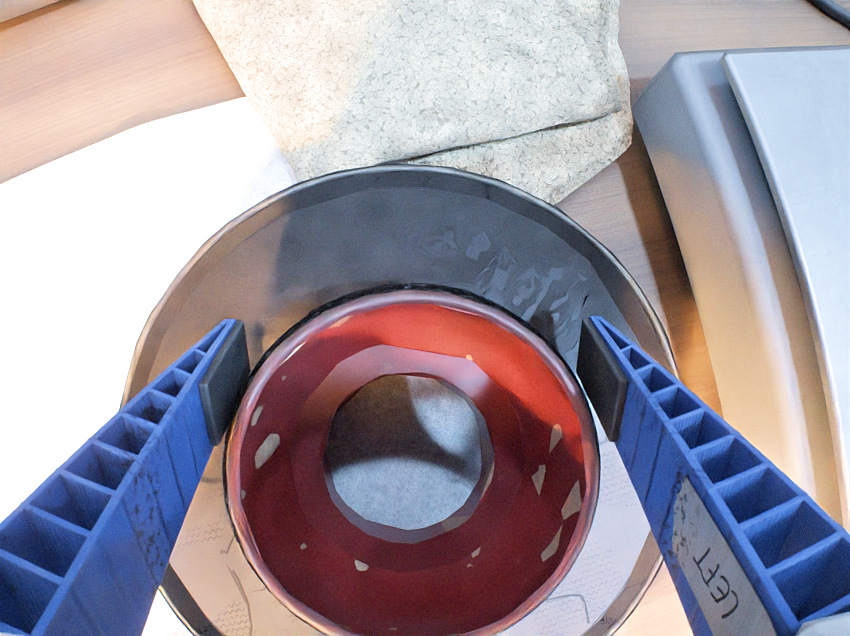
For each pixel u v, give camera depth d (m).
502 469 0.166
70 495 0.085
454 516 0.176
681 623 0.199
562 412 0.151
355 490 0.193
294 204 0.168
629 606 0.160
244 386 0.129
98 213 0.196
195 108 0.207
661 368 0.122
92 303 0.193
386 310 0.153
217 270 0.166
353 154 0.180
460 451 0.197
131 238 0.195
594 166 0.210
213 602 0.155
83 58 0.206
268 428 0.153
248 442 0.144
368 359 0.167
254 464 0.148
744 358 0.177
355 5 0.179
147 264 0.193
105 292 0.193
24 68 0.203
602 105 0.190
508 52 0.181
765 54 0.158
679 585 0.089
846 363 0.148
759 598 0.064
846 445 0.145
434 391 0.198
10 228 0.193
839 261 0.152
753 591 0.065
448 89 0.180
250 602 0.156
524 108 0.185
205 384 0.118
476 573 0.156
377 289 0.133
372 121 0.179
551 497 0.154
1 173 0.198
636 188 0.216
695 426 0.105
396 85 0.179
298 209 0.169
